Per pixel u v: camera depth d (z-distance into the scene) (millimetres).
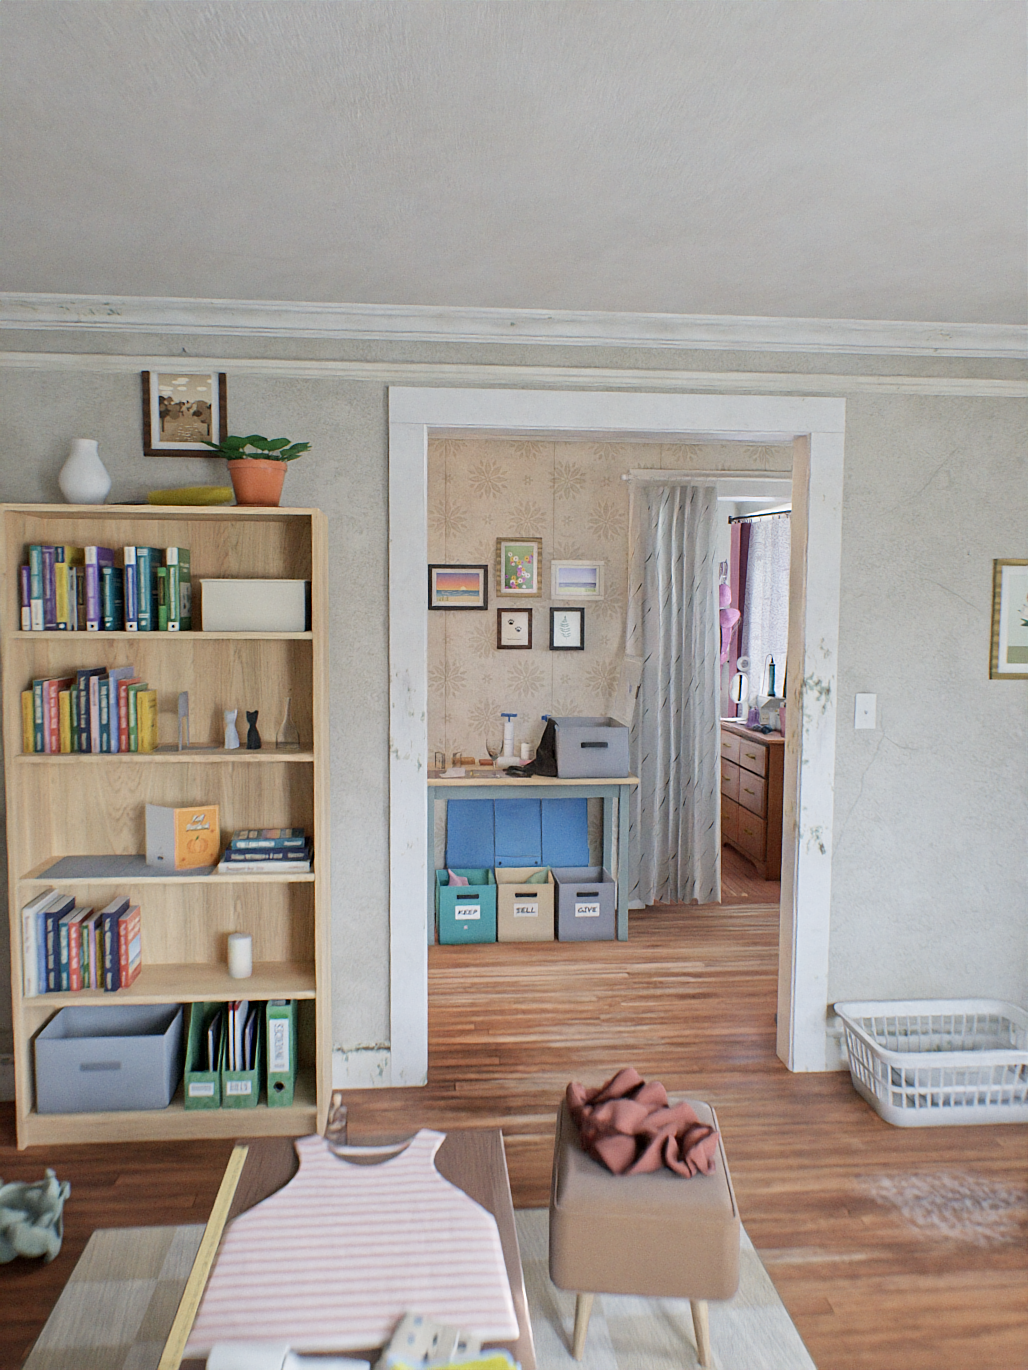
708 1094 3195
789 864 3362
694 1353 2080
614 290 2842
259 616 2832
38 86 1736
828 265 2622
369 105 1795
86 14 1522
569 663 5034
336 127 1879
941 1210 2589
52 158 2018
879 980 3370
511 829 5034
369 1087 3227
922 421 3235
